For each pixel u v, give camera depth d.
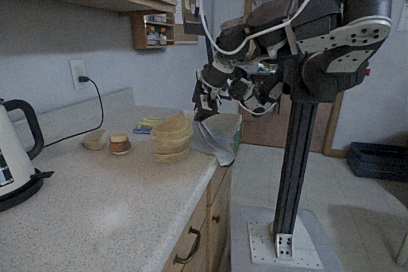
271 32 0.390
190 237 0.627
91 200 0.518
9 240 0.414
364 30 0.316
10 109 0.539
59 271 0.356
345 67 0.441
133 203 0.505
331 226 1.647
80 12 0.929
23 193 0.511
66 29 0.878
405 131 2.326
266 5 0.401
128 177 0.605
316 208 1.827
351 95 2.379
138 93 1.384
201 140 0.814
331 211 1.792
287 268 0.834
